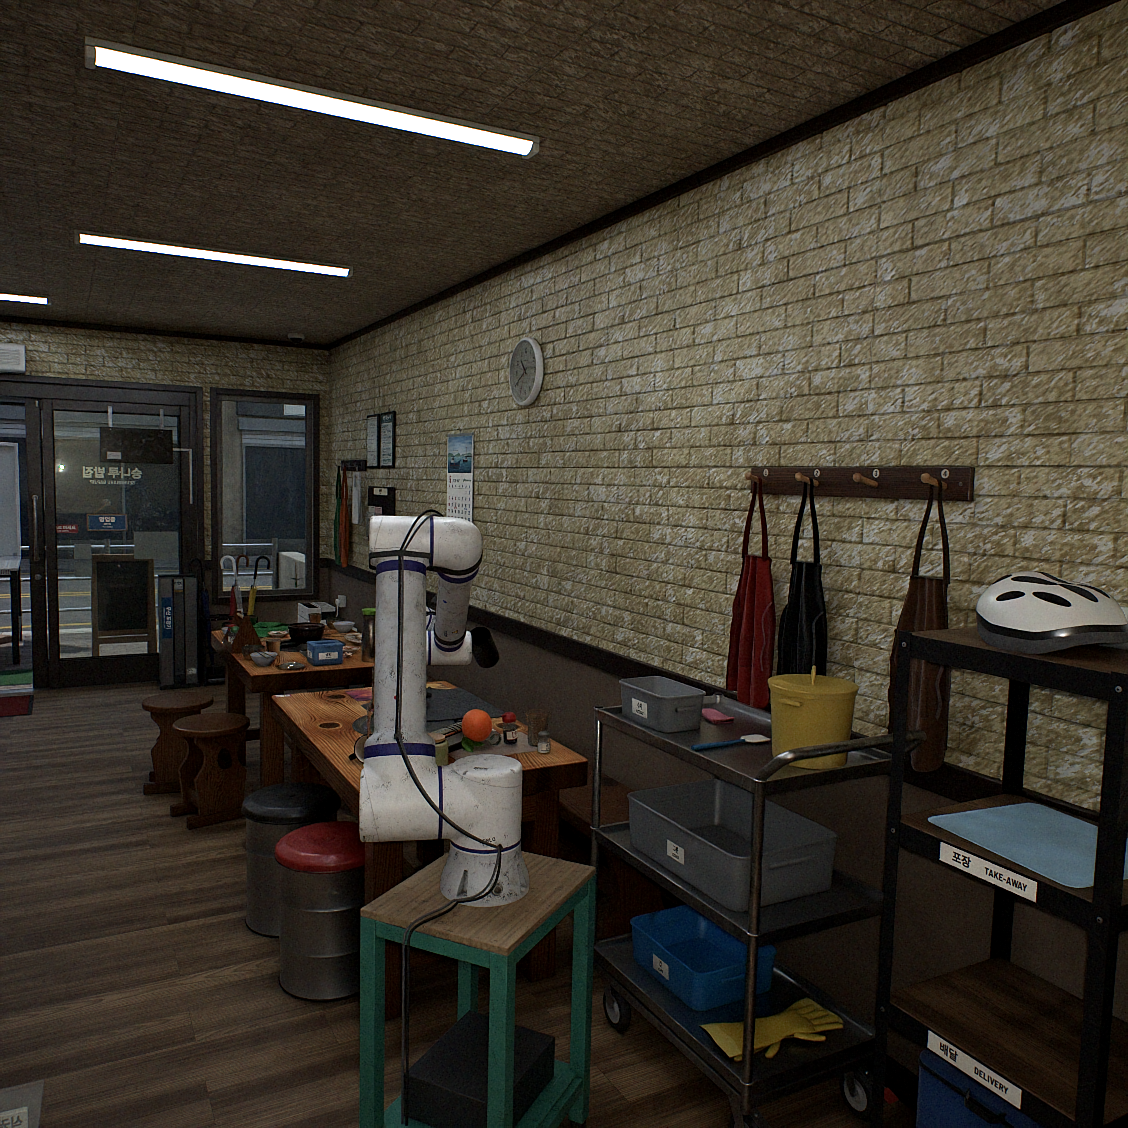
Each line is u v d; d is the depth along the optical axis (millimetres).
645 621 3392
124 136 2831
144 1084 2372
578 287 3772
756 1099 2106
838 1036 2313
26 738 5382
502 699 4520
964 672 2195
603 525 3640
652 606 3350
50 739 5374
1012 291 2060
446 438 5103
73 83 2452
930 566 2272
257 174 3160
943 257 2219
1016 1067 1690
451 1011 2730
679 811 2704
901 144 2323
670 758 3271
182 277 4863
